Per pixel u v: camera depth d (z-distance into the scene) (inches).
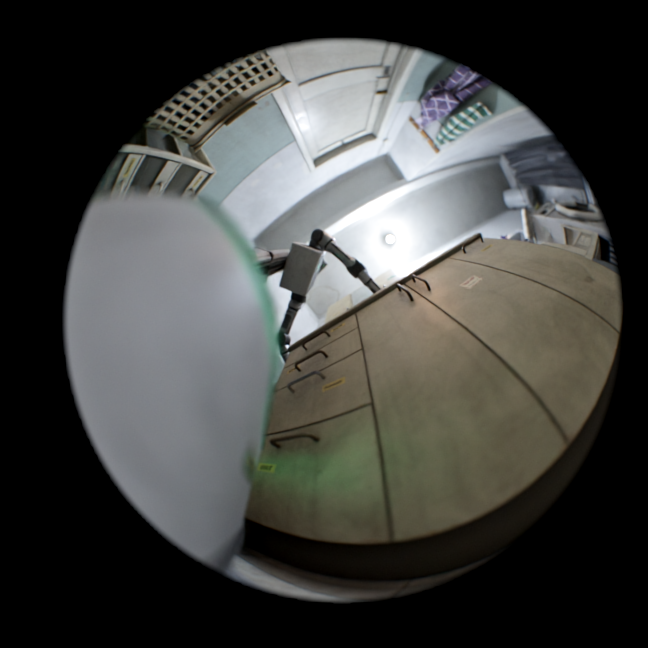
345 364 18.43
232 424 2.18
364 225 91.23
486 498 2.49
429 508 3.81
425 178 71.05
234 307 2.73
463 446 5.61
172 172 7.41
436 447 6.55
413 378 11.59
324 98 16.93
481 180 68.83
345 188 81.17
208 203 2.92
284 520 5.56
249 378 2.98
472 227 87.01
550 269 7.43
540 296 7.45
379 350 16.92
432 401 9.11
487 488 2.91
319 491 7.33
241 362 2.74
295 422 14.69
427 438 7.33
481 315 11.49
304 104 17.19
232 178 29.65
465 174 69.22
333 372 18.47
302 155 39.00
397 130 40.74
